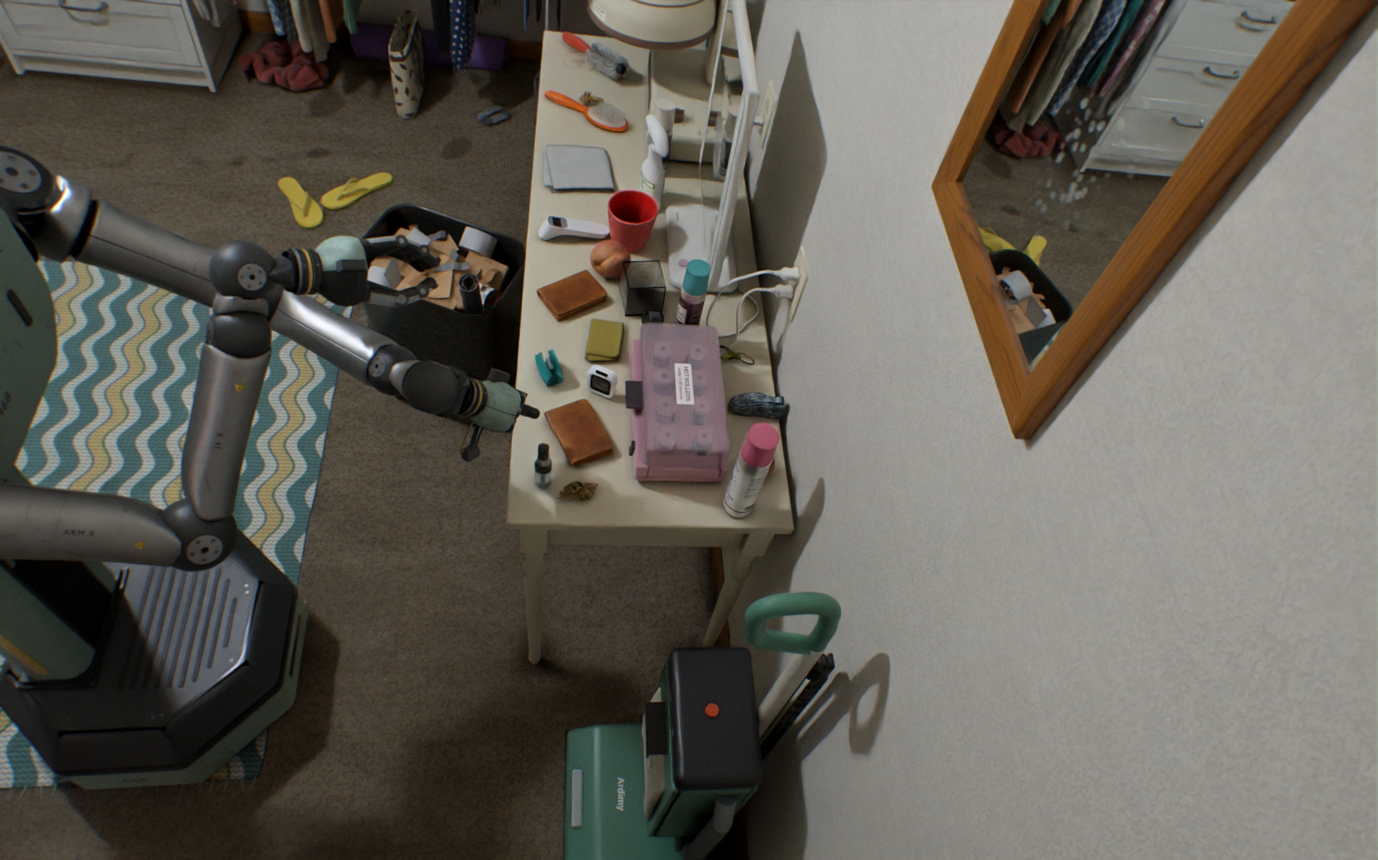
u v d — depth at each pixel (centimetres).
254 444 227.4
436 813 184.5
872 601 118.6
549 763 194.5
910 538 106.9
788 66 175.1
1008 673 82.7
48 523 98.1
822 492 142.7
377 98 317.8
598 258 174.9
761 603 107.5
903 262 112.3
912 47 111.6
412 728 193.7
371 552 216.1
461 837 182.7
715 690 143.4
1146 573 63.9
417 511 224.8
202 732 166.3
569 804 185.9
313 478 224.7
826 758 135.2
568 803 186.1
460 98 325.8
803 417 155.3
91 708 161.0
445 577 215.7
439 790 187.3
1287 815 50.7
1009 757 81.8
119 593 173.4
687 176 203.7
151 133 287.9
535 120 217.9
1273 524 52.6
